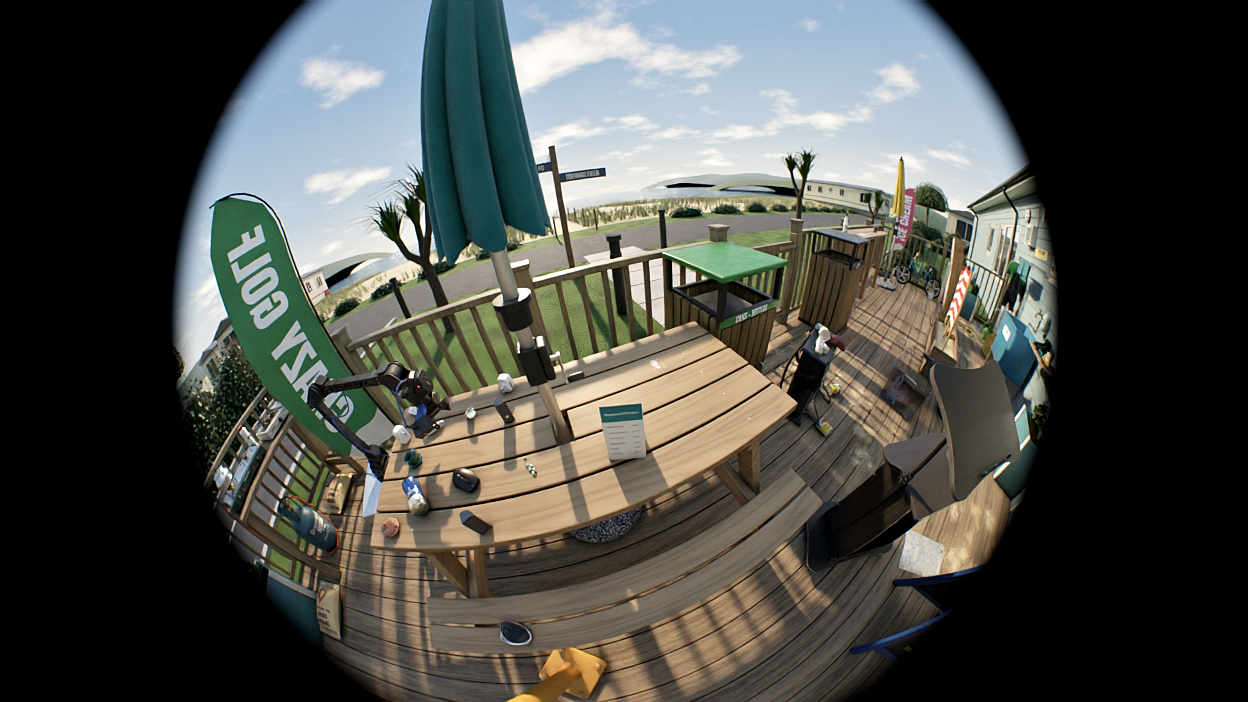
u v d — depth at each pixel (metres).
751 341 1.218
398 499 0.453
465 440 0.691
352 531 0.621
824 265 1.790
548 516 0.477
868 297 2.422
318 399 0.398
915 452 0.344
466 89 0.228
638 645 0.418
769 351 1.934
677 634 0.443
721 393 0.767
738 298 1.416
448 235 0.327
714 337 1.049
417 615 0.360
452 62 0.197
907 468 0.325
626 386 0.867
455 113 0.245
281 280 0.340
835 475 0.866
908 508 0.234
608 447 0.598
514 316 0.497
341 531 0.574
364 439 0.680
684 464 0.572
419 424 0.533
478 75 0.237
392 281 3.349
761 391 0.755
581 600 0.426
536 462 0.623
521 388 0.913
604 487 0.544
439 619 0.267
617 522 0.941
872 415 1.064
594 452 0.643
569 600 0.424
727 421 0.665
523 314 0.509
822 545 0.554
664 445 0.651
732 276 0.936
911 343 1.441
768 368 1.760
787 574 0.541
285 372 0.344
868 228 2.392
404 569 0.573
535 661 0.325
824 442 1.072
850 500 0.545
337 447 0.518
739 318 1.090
